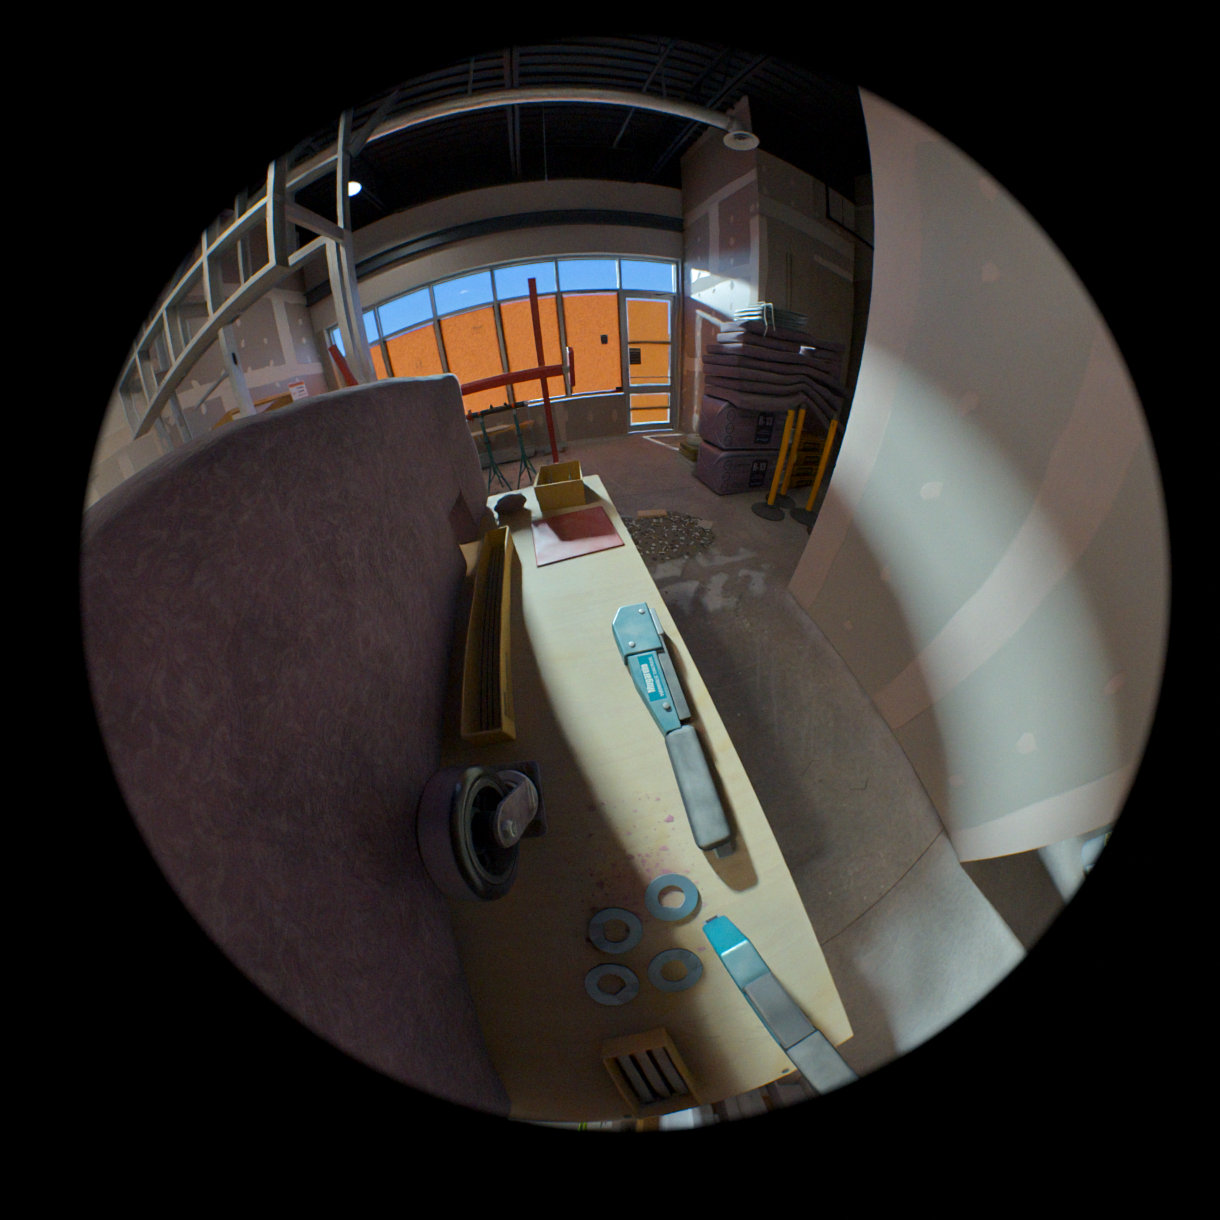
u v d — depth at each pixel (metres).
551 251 2.065
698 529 2.086
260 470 0.076
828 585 1.238
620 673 0.347
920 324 0.365
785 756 0.909
